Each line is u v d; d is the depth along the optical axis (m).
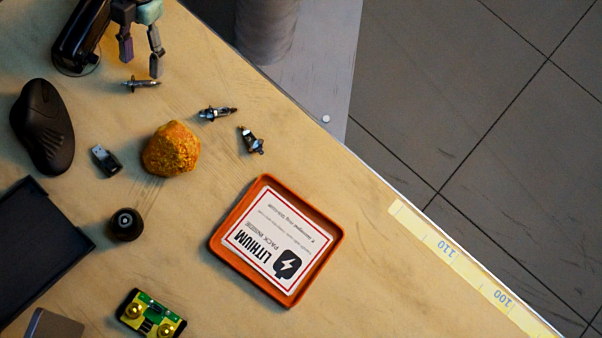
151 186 1.162
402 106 2.185
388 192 1.209
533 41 2.301
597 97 2.278
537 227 2.137
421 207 2.108
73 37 1.150
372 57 2.216
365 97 2.178
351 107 2.164
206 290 1.130
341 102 2.148
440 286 1.178
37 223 1.120
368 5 2.261
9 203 1.123
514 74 2.261
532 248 2.118
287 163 1.201
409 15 2.270
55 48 1.142
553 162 2.199
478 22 2.294
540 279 2.096
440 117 2.191
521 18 2.318
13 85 1.177
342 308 1.149
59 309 1.095
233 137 1.201
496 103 2.227
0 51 1.189
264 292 1.140
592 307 2.093
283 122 1.219
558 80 2.275
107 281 1.115
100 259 1.122
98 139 1.171
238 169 1.187
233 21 2.173
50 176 1.146
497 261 2.094
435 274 1.183
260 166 1.193
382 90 2.191
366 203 1.200
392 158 2.137
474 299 1.180
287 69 2.154
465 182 2.146
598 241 2.150
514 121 2.219
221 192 1.174
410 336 1.151
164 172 1.147
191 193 1.167
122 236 1.100
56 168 1.134
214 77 1.224
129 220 1.097
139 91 1.201
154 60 1.143
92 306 1.102
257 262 1.144
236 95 1.221
